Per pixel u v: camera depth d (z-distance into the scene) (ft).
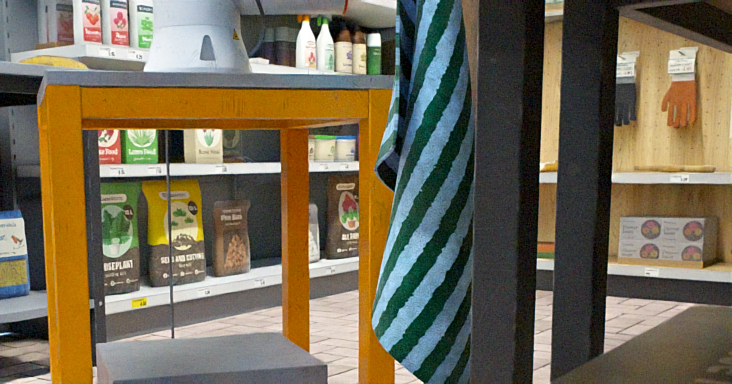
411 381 7.988
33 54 9.659
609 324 10.569
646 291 12.339
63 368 3.396
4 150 10.098
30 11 10.163
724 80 12.283
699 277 11.781
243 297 11.517
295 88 3.532
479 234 2.378
